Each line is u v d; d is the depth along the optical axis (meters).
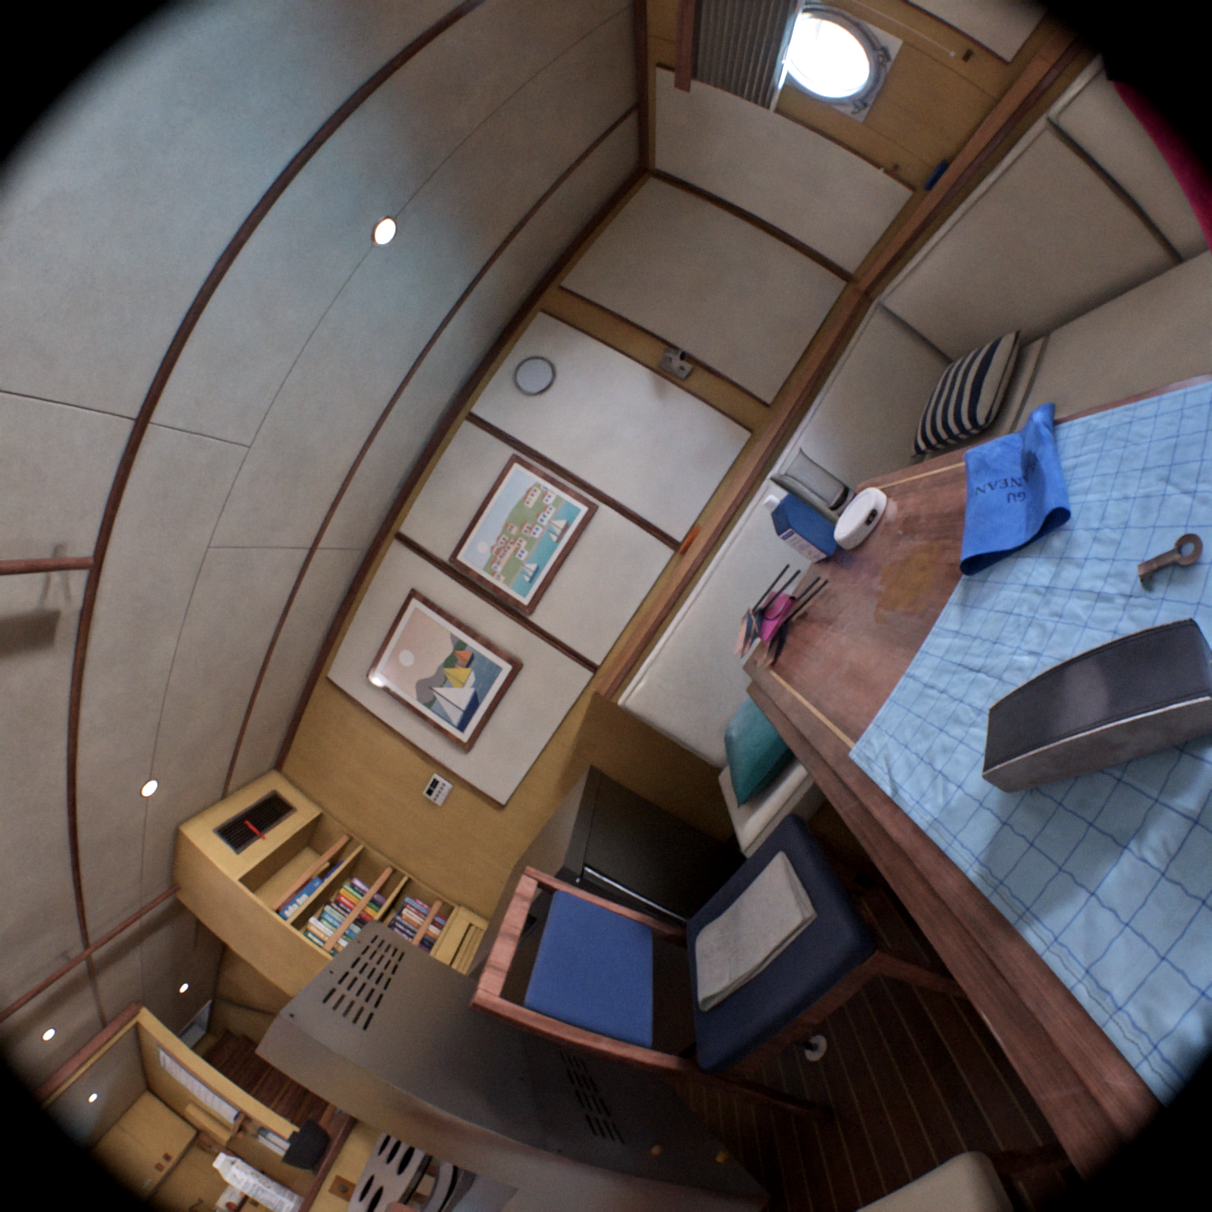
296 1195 0.579
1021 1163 0.179
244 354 0.818
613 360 1.772
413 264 1.103
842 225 1.380
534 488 1.833
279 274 0.757
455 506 1.880
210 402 0.809
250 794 1.851
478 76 0.722
